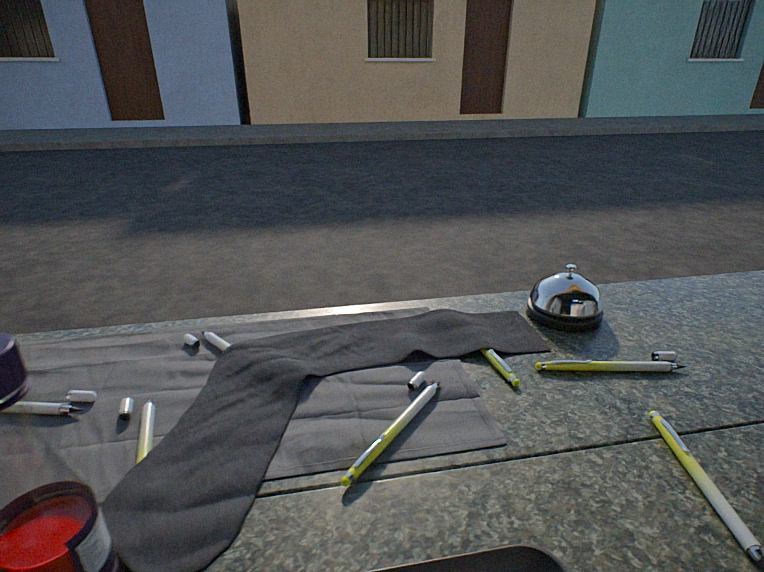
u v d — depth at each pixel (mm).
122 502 312
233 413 407
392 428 383
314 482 348
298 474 353
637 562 294
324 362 476
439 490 342
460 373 465
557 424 403
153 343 511
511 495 339
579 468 361
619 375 465
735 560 296
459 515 324
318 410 416
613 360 488
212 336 506
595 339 523
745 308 588
